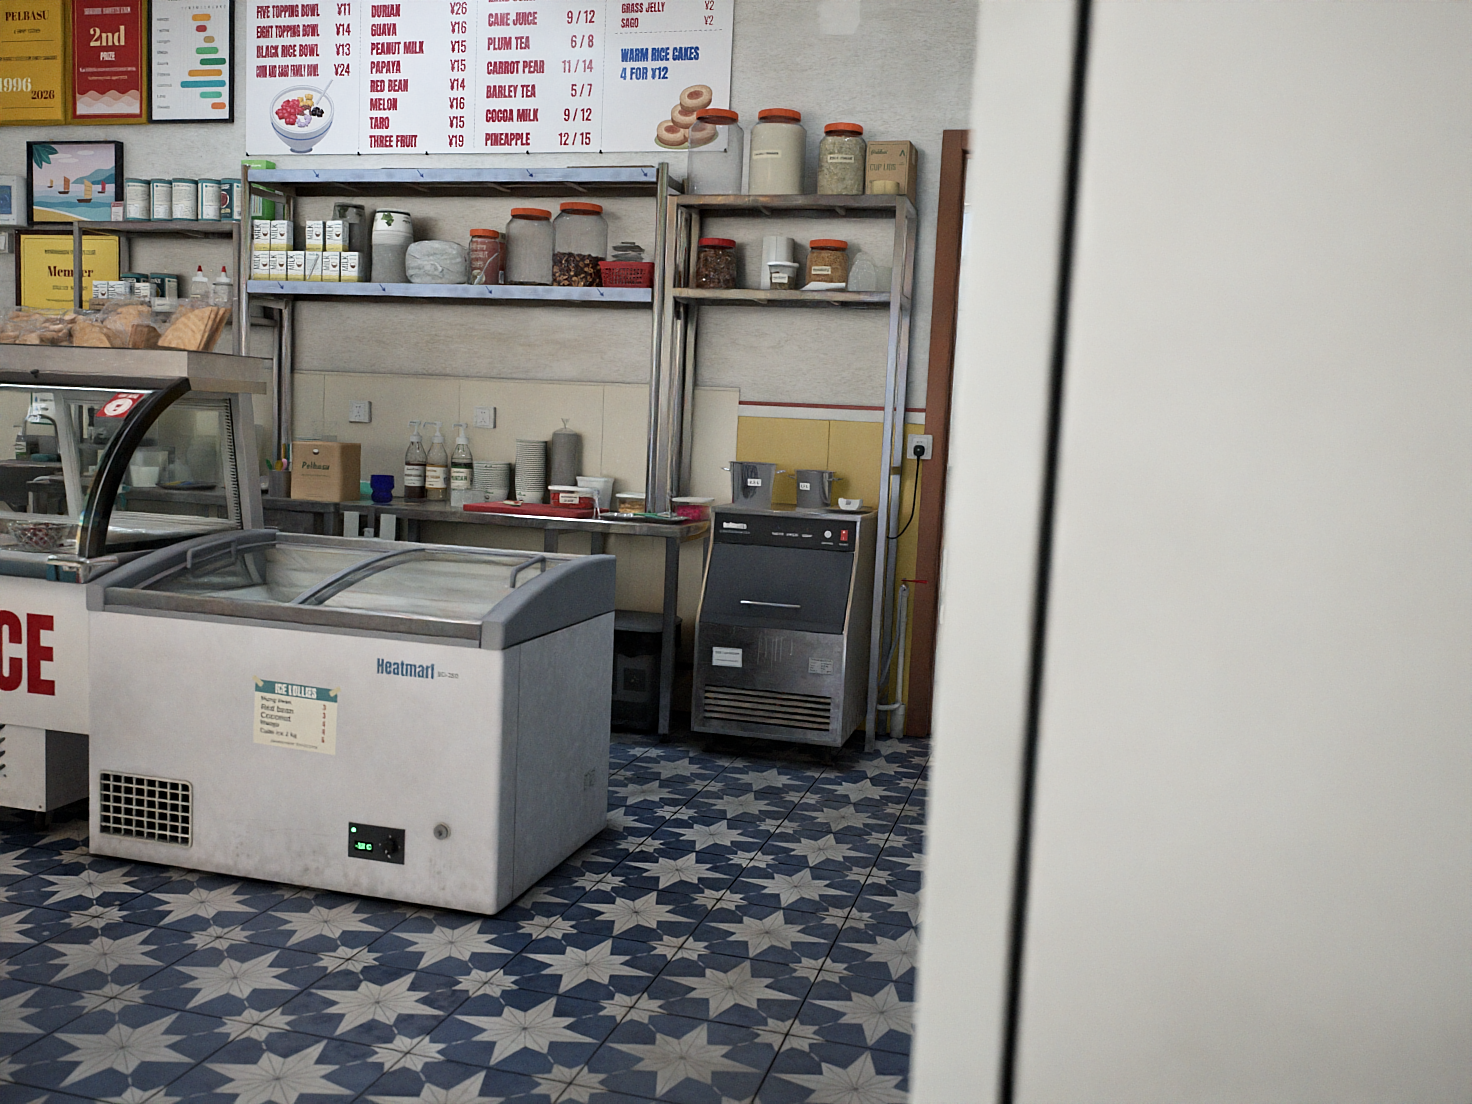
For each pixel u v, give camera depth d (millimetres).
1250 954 665
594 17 4824
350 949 2650
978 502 684
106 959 2552
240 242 4983
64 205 5496
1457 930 639
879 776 4164
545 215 4757
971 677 693
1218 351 645
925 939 712
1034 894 692
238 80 5247
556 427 5005
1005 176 666
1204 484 652
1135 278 652
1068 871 686
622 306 4882
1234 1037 671
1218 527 652
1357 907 650
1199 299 645
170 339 3453
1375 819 644
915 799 3923
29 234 5553
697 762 4230
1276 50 626
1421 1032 647
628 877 3139
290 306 5230
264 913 2816
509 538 5097
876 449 4685
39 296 5579
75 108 5450
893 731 4702
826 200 4345
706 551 4823
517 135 4944
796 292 4398
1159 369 653
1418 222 617
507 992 2486
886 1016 2460
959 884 704
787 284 4447
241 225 4940
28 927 2688
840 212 4563
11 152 5563
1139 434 658
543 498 5044
